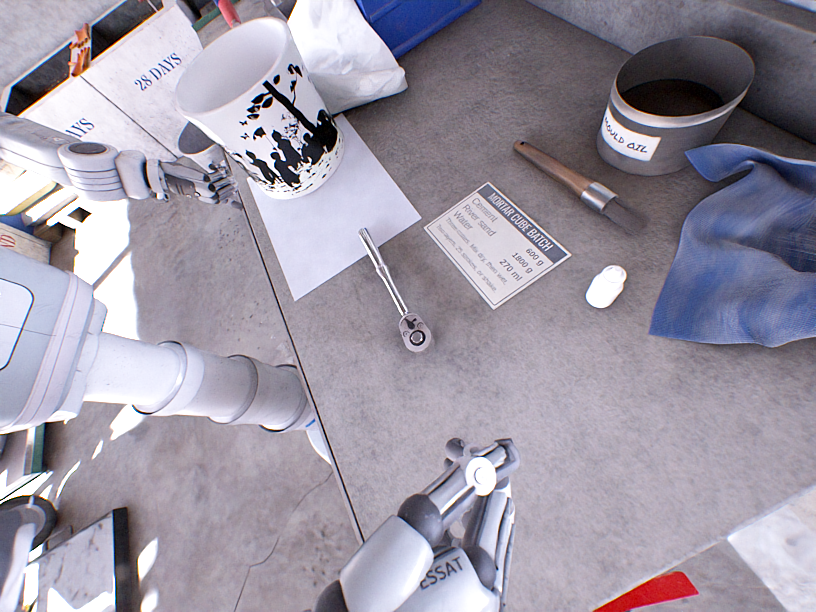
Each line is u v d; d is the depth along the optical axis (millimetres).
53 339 339
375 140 518
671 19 365
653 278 319
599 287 296
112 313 1917
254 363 642
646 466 268
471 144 455
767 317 255
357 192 486
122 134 2096
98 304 408
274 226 513
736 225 296
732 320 273
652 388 286
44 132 411
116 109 1989
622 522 259
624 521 259
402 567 82
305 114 434
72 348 355
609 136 358
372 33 530
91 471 1522
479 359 341
